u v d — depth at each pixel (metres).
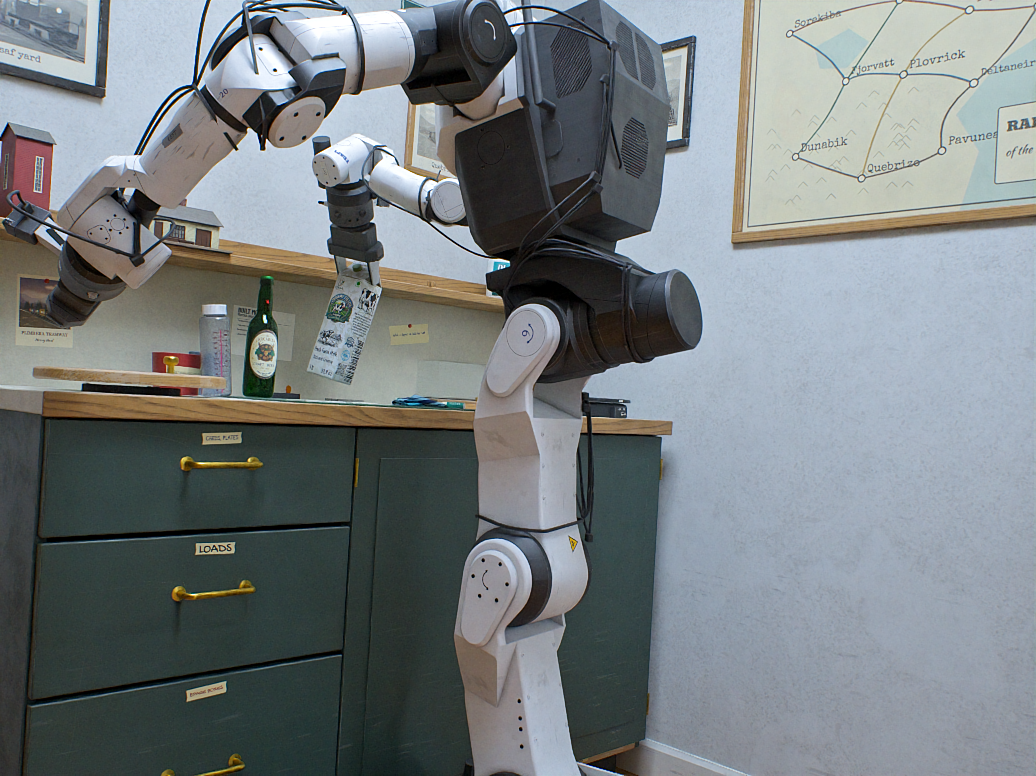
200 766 1.490
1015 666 1.768
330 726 1.655
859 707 1.973
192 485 1.467
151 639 1.430
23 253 1.767
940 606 1.869
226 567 1.510
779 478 2.128
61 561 1.337
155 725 1.438
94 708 1.375
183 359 1.772
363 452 1.685
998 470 1.806
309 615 1.619
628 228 1.413
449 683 1.837
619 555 2.180
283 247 2.171
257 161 2.120
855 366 2.016
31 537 1.335
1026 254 1.790
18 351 1.766
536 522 1.384
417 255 2.438
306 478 1.607
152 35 1.949
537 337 1.351
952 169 1.889
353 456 1.671
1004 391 1.805
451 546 1.829
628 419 2.163
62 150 1.835
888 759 1.925
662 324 1.289
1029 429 1.771
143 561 1.418
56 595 1.333
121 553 1.395
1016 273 1.801
